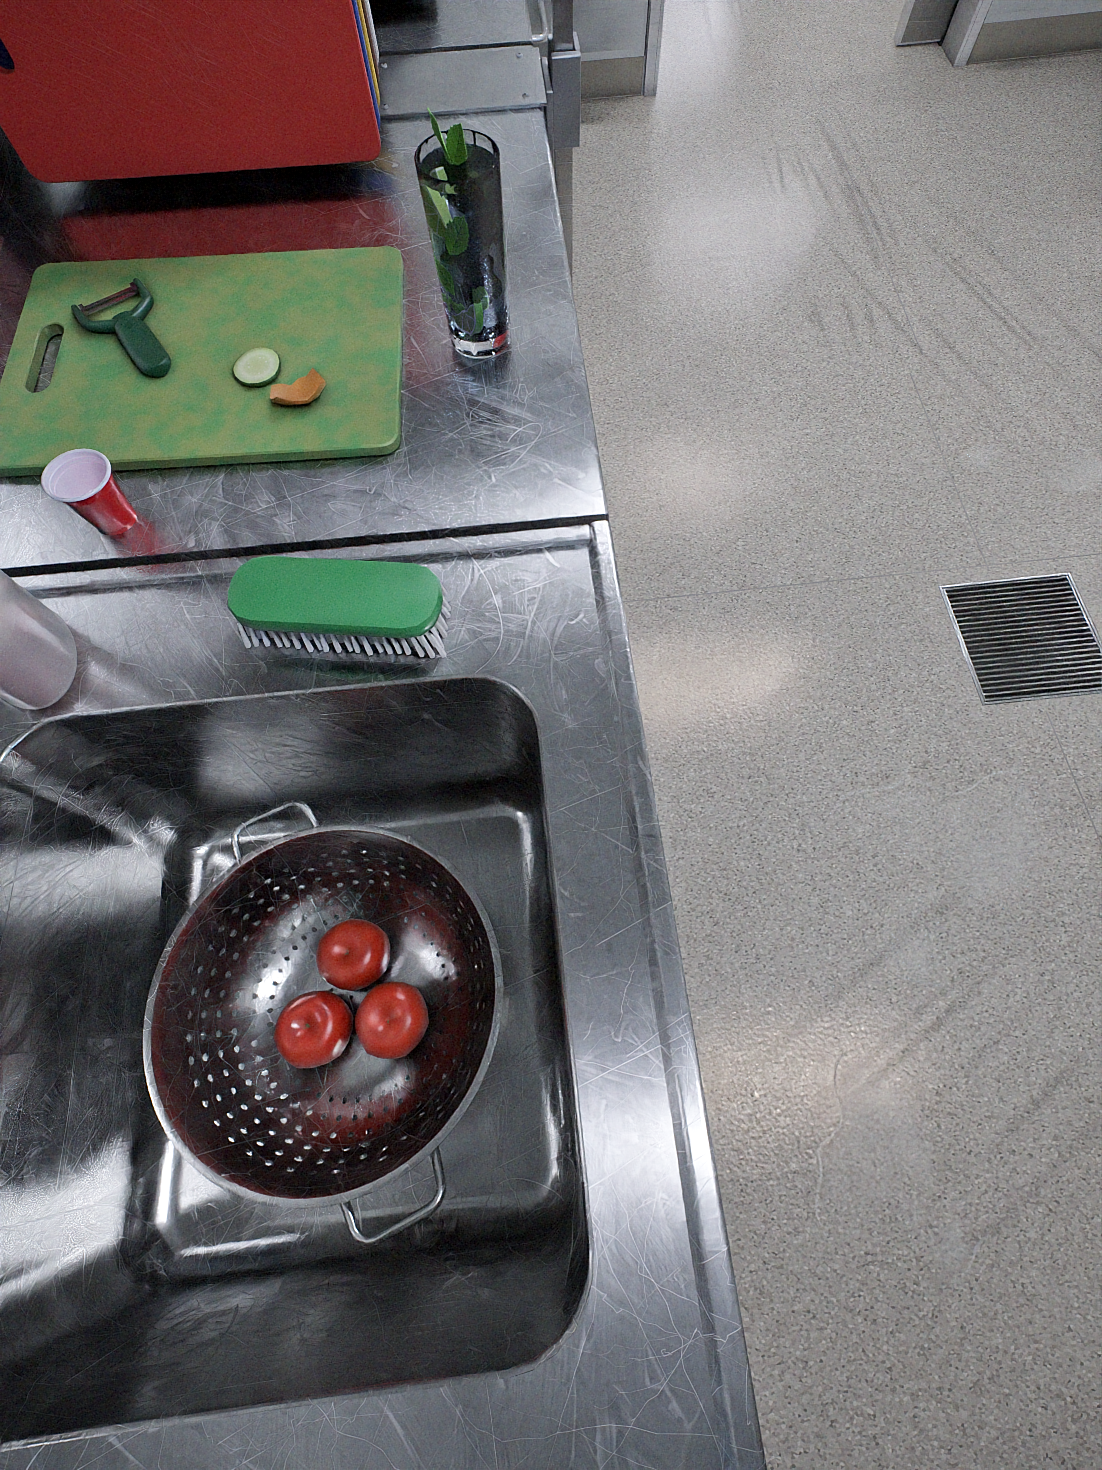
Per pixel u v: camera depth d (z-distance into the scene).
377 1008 0.657
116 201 0.775
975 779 1.448
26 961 0.546
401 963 0.723
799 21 2.523
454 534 0.611
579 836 0.506
